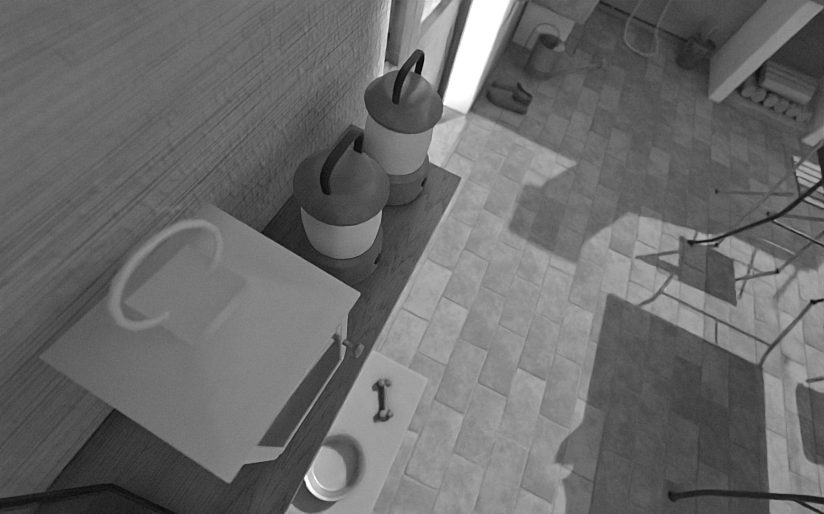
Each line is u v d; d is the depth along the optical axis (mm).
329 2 411
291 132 464
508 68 2650
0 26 175
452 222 1952
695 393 1761
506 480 1443
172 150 303
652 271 2050
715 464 1624
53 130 216
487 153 2228
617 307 1900
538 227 2043
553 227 2062
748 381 1844
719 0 2931
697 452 1636
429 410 1510
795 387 1879
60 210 241
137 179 285
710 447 1654
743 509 1559
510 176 2177
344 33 472
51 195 231
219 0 279
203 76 298
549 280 1899
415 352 1606
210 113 323
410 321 1664
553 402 1616
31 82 195
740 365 1878
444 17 1628
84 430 363
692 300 2010
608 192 2268
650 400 1703
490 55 2064
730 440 1688
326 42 443
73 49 206
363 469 1308
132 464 369
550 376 1668
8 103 191
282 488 383
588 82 2754
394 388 1517
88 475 359
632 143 2525
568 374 1687
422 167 533
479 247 1911
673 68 3067
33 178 218
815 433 1782
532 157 2284
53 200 234
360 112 649
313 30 407
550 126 2448
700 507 1531
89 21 207
